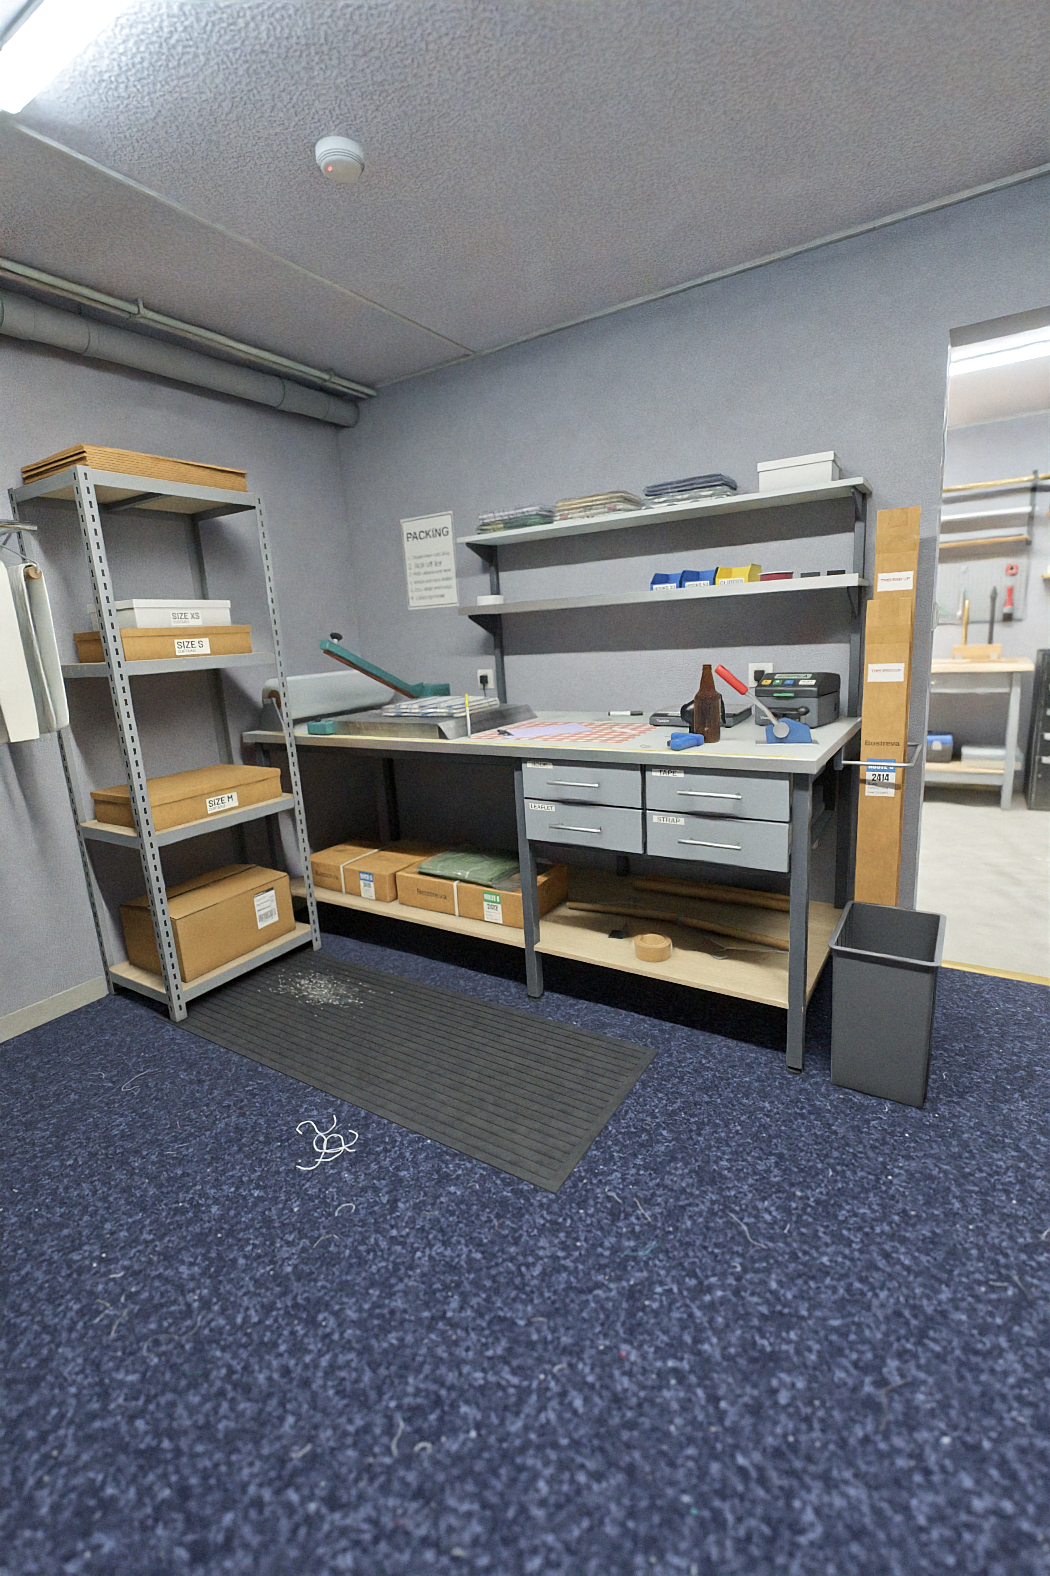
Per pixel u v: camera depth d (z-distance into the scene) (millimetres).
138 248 1951
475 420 2882
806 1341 1194
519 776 2176
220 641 2435
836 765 1991
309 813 3294
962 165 1793
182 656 2328
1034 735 4075
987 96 1555
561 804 2092
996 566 4391
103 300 2146
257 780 2578
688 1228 1430
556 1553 938
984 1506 962
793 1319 1233
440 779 3394
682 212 1928
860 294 2095
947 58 1441
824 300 2147
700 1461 1032
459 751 2240
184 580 2705
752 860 1811
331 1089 1934
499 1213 1493
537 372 2694
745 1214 1456
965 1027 2058
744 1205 1478
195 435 2705
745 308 2267
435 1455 1059
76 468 1965
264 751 2853
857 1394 1109
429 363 2891
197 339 2454
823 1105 1765
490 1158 1646
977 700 4612
